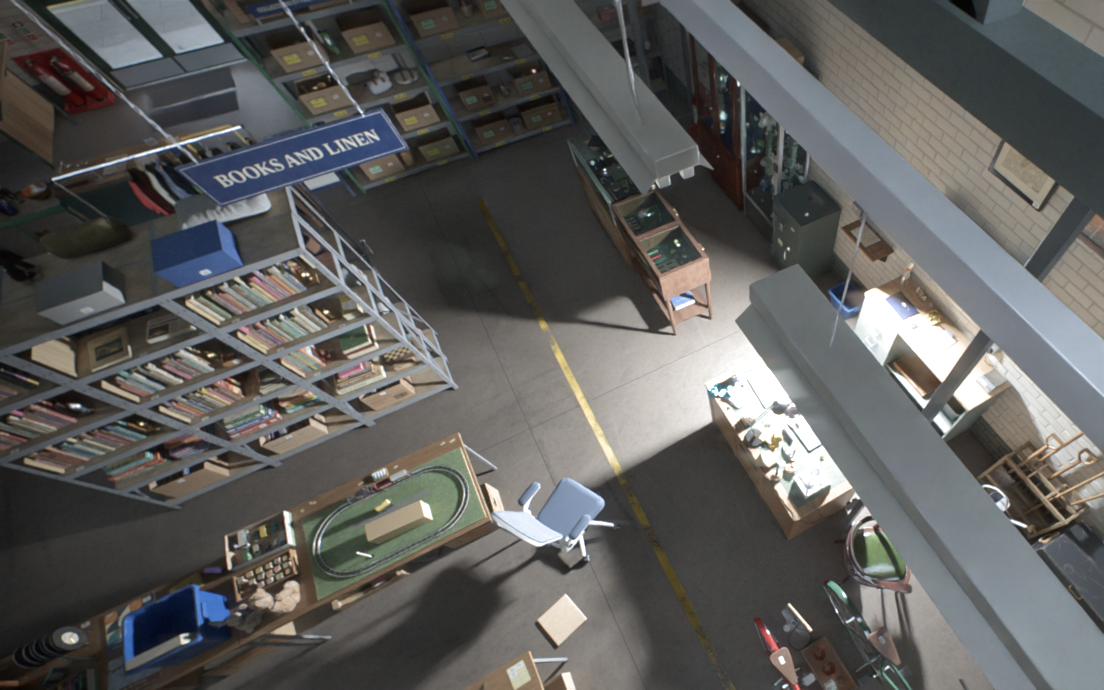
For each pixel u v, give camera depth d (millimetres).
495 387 5013
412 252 5804
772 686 3859
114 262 3193
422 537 3604
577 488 4032
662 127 1180
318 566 3504
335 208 6107
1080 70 344
